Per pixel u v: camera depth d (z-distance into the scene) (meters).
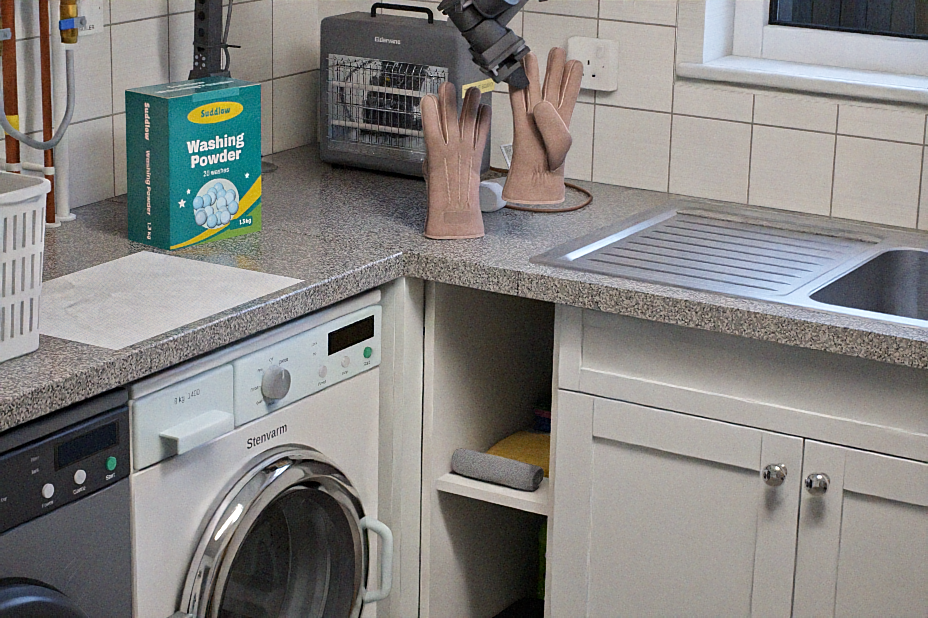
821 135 3.460
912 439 2.875
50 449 2.602
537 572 3.727
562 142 3.160
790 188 3.510
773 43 3.603
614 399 3.114
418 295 3.256
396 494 3.314
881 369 2.875
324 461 3.085
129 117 3.167
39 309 2.638
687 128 3.585
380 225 3.352
